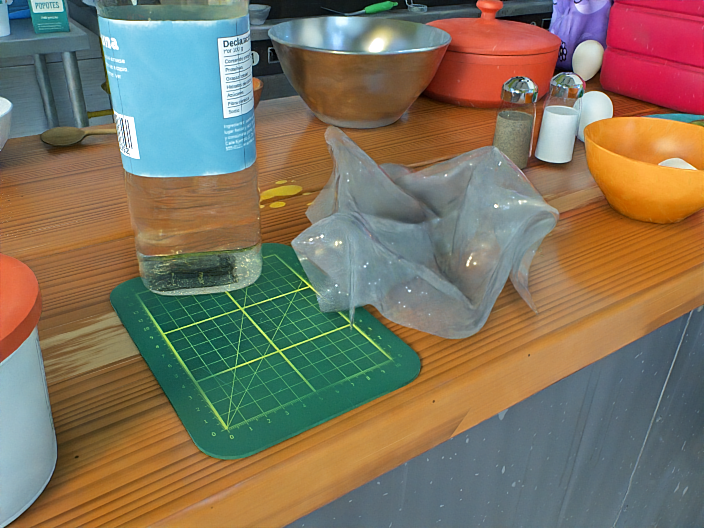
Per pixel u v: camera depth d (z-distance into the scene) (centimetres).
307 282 42.5
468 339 37.9
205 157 35.9
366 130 70.8
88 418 31.4
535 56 76.3
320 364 35.1
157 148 35.1
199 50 32.9
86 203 52.5
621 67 84.5
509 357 36.7
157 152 35.2
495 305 41.1
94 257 44.9
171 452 29.6
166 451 29.7
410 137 69.1
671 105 80.6
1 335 22.3
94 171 58.4
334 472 31.4
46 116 218.7
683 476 78.4
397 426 32.8
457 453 43.7
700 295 48.3
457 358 36.3
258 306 39.9
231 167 36.7
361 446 31.8
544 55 77.1
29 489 26.3
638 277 44.7
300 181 57.8
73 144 63.5
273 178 58.2
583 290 43.0
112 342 36.6
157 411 31.9
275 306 39.9
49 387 33.2
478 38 76.3
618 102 83.6
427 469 42.4
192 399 32.4
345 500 38.4
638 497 71.7
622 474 65.3
